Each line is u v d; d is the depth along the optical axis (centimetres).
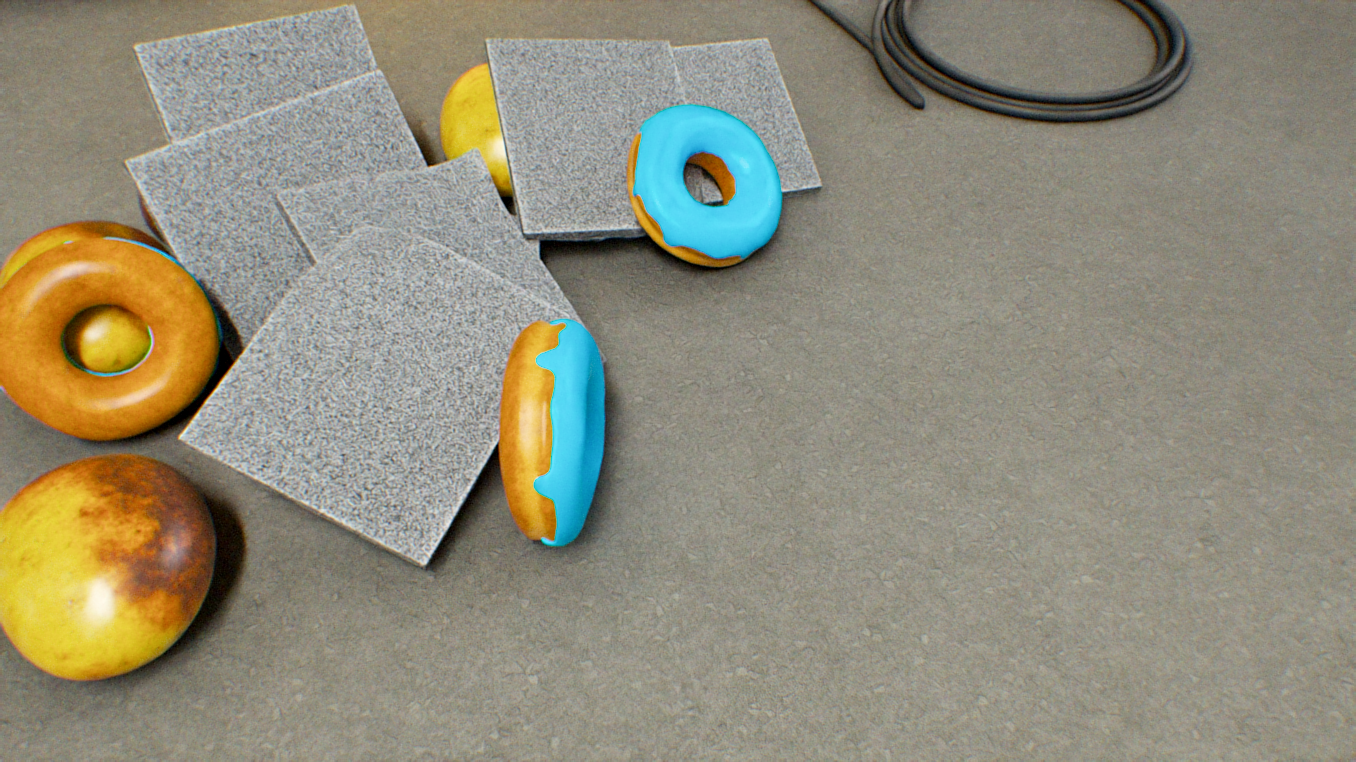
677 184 59.6
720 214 60.3
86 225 57.0
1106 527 50.4
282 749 43.3
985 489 51.9
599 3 84.4
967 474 52.5
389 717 44.1
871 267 63.0
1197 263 63.0
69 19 82.5
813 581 48.4
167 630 43.7
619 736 43.5
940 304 60.8
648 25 82.1
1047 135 71.9
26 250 55.7
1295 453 53.4
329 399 48.5
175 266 52.5
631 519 50.7
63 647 42.1
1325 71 76.7
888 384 56.6
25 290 49.9
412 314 51.1
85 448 53.9
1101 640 46.4
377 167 59.9
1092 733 43.6
